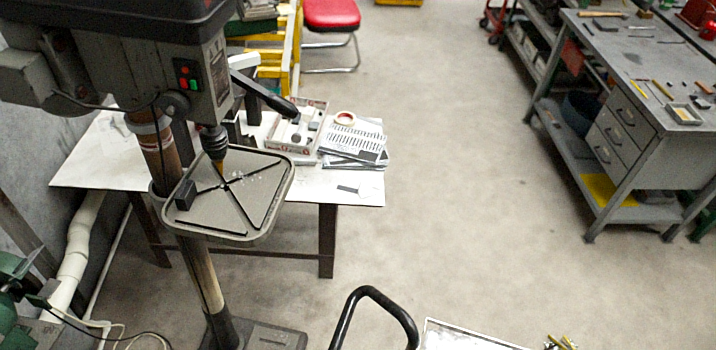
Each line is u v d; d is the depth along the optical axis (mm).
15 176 1560
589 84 3233
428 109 3296
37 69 833
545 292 2230
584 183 2524
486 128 3168
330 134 1969
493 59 3877
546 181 2809
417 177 2777
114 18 724
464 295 2197
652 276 2329
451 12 4520
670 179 2175
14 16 775
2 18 789
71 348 1750
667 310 2188
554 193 2736
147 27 730
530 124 3229
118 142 1911
